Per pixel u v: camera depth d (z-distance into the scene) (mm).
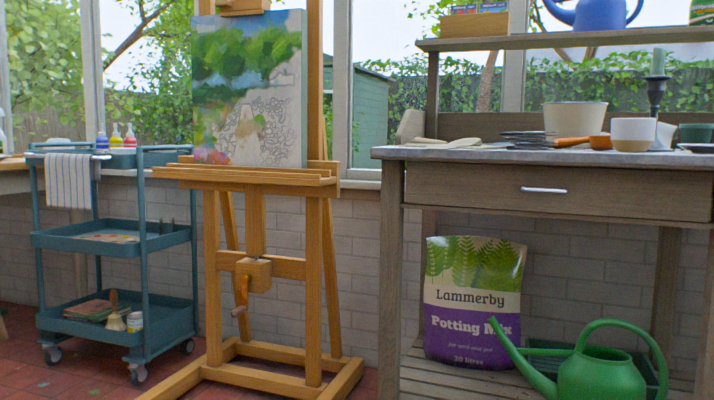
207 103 1614
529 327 1761
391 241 1273
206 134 1628
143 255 1743
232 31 1555
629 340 1657
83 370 1924
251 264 1631
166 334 1902
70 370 1923
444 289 1525
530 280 1742
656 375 1392
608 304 1666
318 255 1621
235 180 1510
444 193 1218
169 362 2000
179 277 2259
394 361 1306
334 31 1906
